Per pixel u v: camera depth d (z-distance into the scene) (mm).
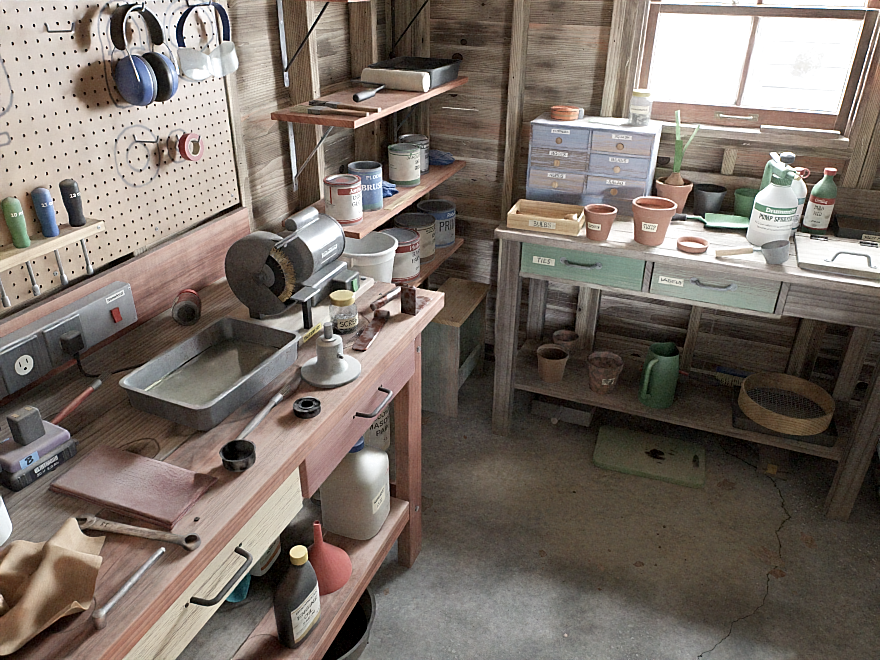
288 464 1175
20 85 1213
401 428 1863
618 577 2086
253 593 1682
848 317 2021
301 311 1614
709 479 2488
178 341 1523
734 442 2683
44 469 1116
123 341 1520
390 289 1775
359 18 2379
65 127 1312
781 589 2053
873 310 1986
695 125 2417
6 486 1085
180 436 1220
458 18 2666
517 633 1909
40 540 999
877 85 2170
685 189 2384
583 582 2069
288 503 1269
